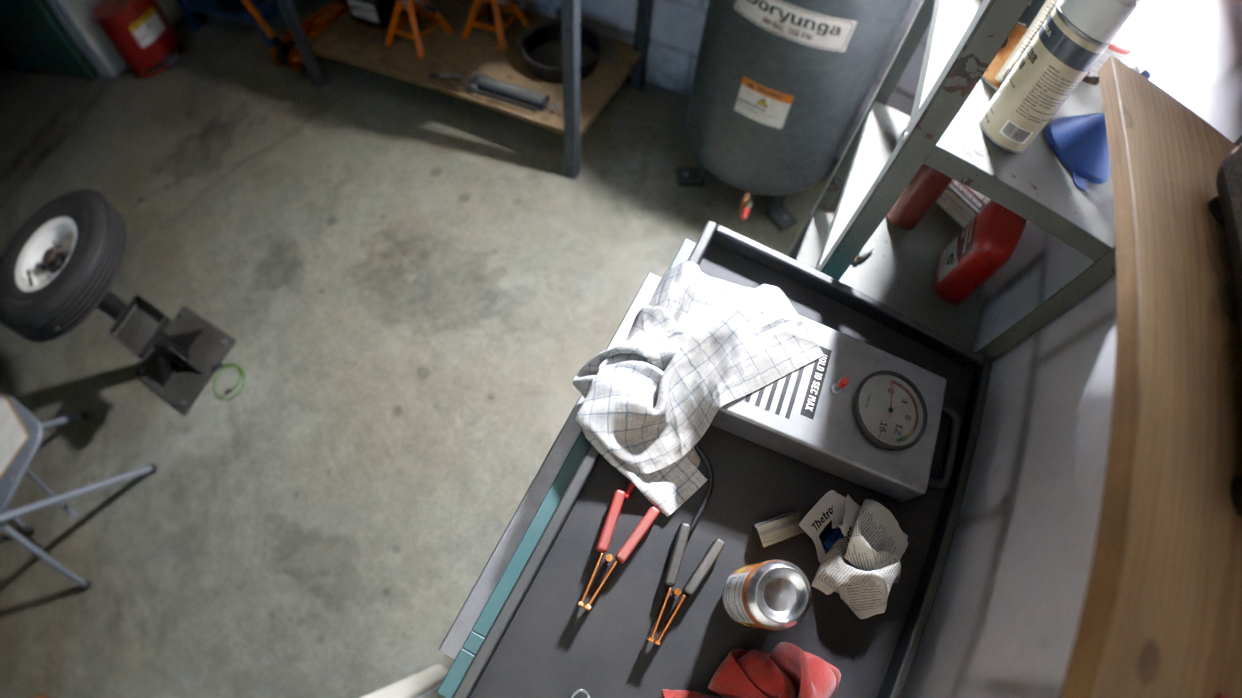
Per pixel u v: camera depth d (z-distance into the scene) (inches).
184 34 95.28
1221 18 14.81
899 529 24.03
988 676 18.07
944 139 21.03
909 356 27.84
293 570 58.33
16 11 75.48
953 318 32.96
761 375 24.64
